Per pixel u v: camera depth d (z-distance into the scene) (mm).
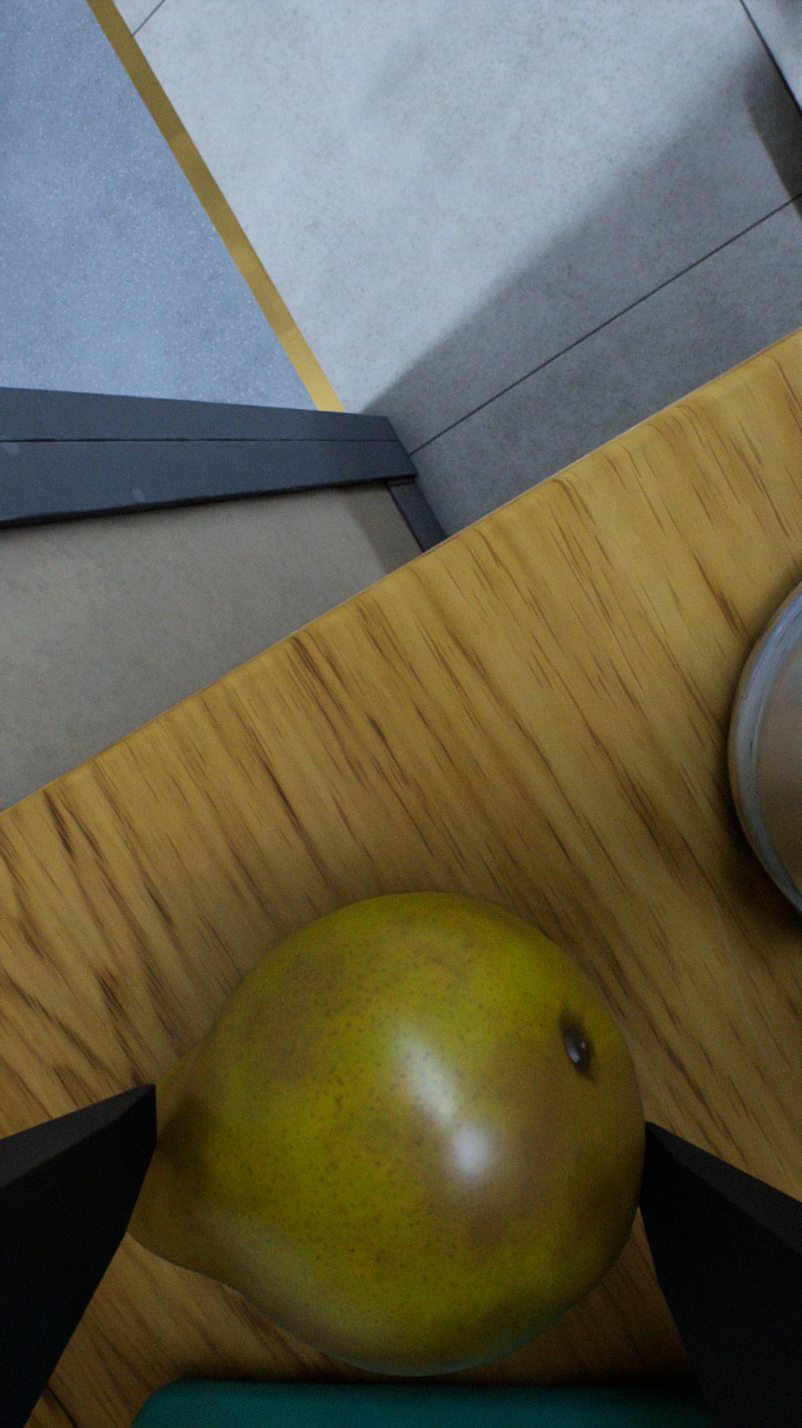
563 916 137
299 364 1031
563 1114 94
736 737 114
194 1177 106
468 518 1017
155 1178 124
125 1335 223
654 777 124
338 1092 94
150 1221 131
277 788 149
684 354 880
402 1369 97
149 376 1108
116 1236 108
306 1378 200
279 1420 185
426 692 133
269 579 637
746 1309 86
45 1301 91
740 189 817
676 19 791
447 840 140
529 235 897
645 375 900
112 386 1132
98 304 1101
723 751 120
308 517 740
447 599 127
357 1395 183
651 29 801
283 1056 99
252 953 163
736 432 107
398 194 930
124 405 550
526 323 926
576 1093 98
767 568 110
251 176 980
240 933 163
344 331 999
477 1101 91
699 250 846
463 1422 165
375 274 966
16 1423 87
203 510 601
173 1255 132
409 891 146
